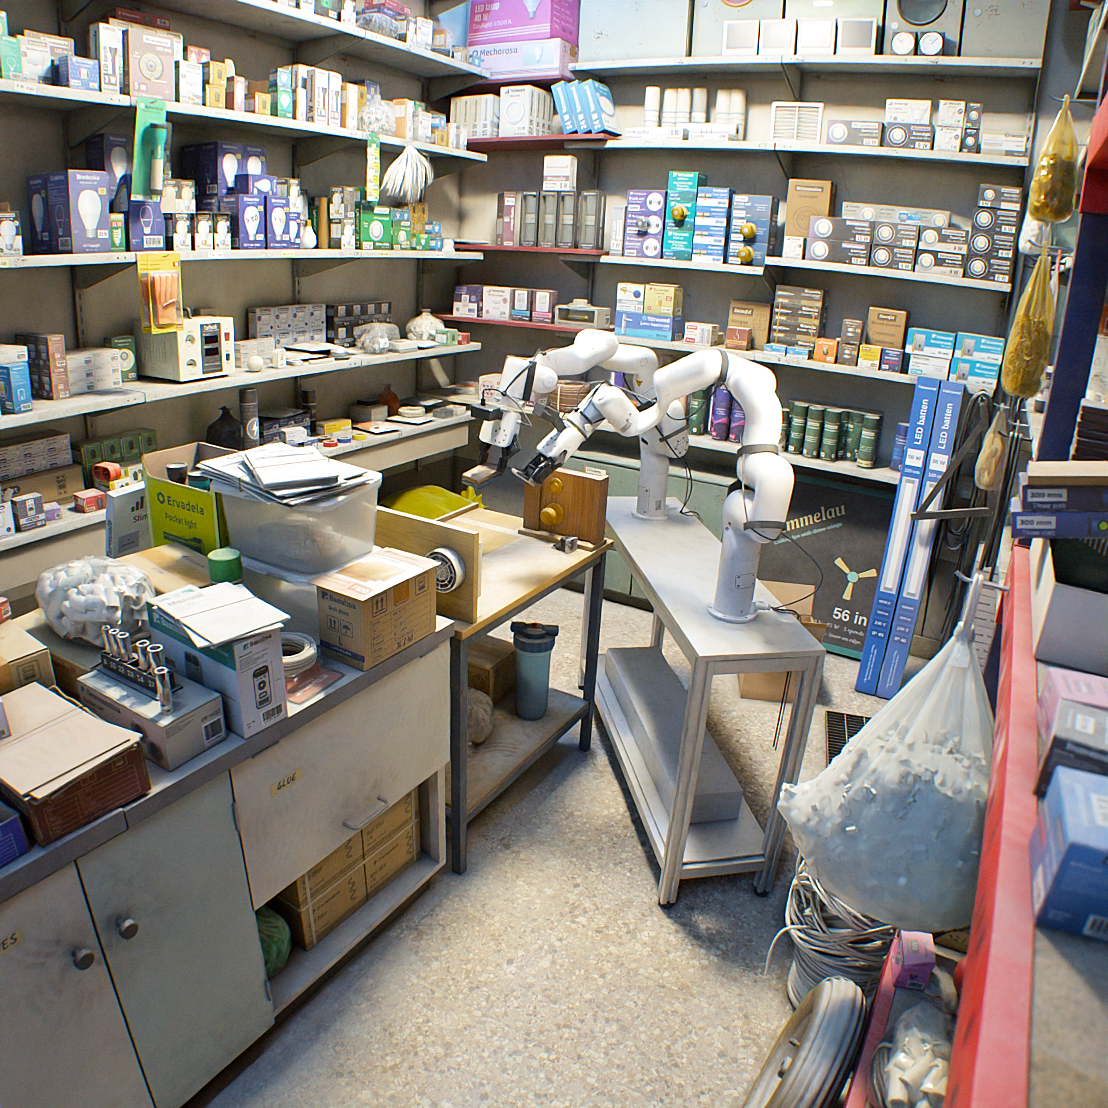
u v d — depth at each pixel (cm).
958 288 301.3
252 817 139.0
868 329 307.4
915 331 290.8
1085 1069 35.1
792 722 192.8
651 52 311.7
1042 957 42.2
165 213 235.6
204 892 131.3
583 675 310.9
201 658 134.0
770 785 259.2
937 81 280.0
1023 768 60.9
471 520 261.4
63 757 105.8
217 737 131.2
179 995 129.6
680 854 199.2
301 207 308.2
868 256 291.8
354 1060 157.1
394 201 366.0
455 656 191.5
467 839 228.9
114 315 259.5
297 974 166.5
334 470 156.7
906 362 320.3
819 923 162.3
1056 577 101.3
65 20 213.3
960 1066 39.2
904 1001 129.2
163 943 124.6
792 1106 119.0
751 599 196.8
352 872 181.6
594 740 281.0
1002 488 199.8
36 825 101.1
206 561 166.7
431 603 173.2
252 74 280.6
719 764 227.6
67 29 216.0
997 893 47.6
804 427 327.0
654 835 214.0
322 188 326.5
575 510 242.2
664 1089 154.3
